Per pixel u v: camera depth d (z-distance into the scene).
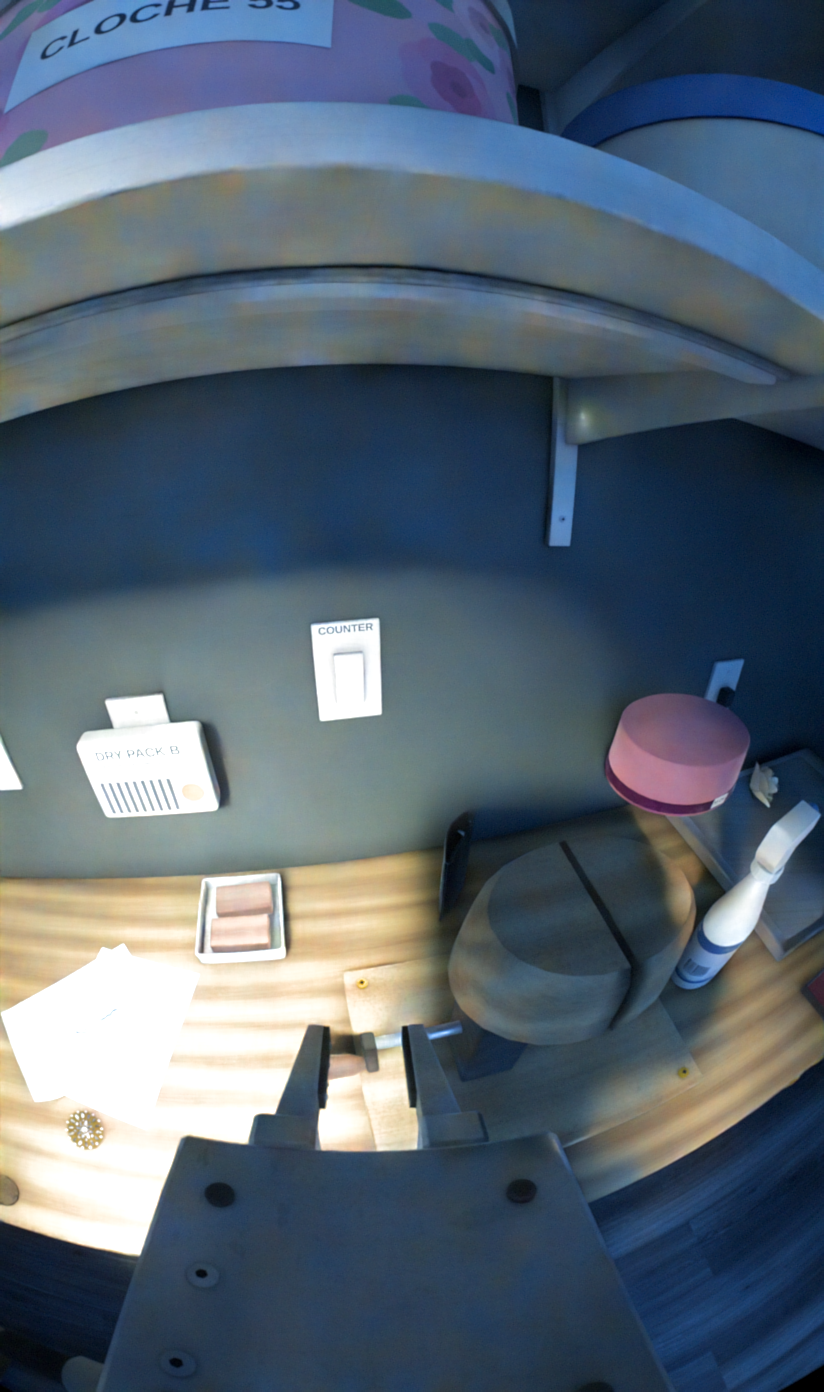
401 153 0.063
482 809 0.671
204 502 0.413
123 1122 0.306
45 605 0.418
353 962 0.520
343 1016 0.456
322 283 0.133
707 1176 0.621
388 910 0.590
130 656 0.466
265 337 0.237
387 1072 0.380
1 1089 0.289
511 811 0.686
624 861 0.303
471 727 0.596
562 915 0.270
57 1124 0.279
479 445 0.437
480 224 0.094
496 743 0.617
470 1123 0.085
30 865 0.570
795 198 0.098
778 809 0.651
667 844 0.658
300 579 0.469
